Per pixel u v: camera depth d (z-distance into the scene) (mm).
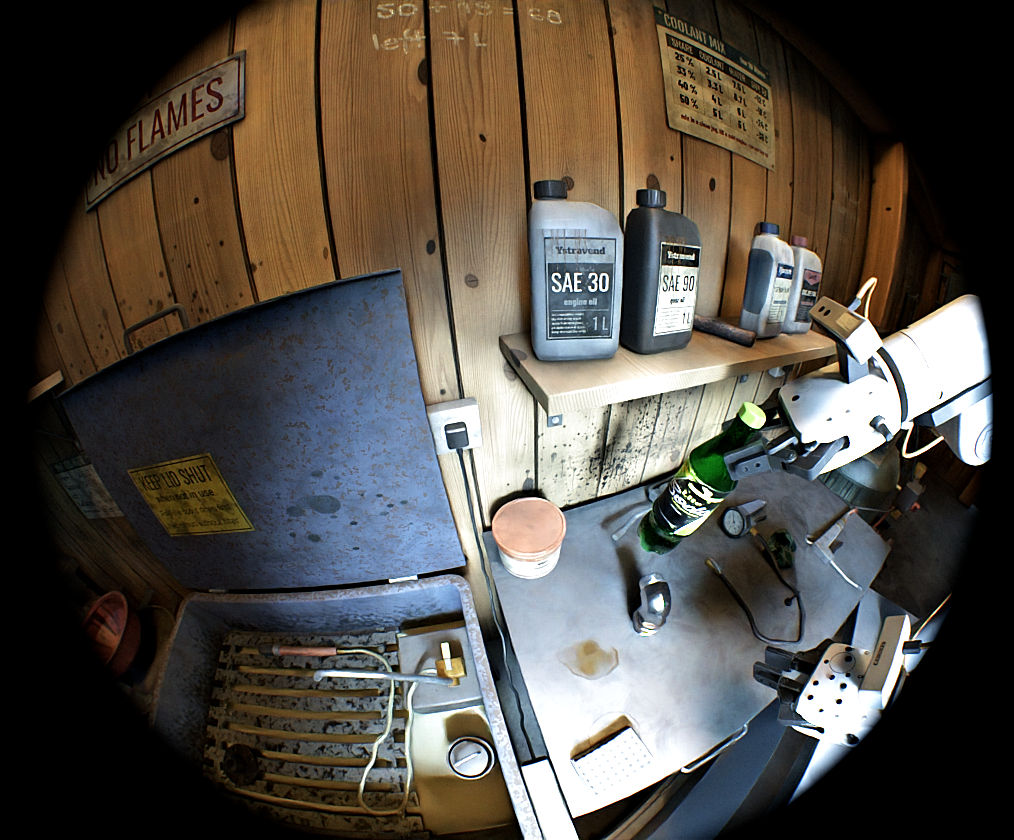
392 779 281
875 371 140
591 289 312
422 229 366
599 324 333
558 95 299
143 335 279
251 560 438
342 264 358
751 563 483
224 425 334
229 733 260
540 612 480
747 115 333
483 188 357
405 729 353
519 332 480
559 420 578
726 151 379
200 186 224
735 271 521
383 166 307
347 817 192
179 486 339
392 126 280
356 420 391
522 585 532
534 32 234
